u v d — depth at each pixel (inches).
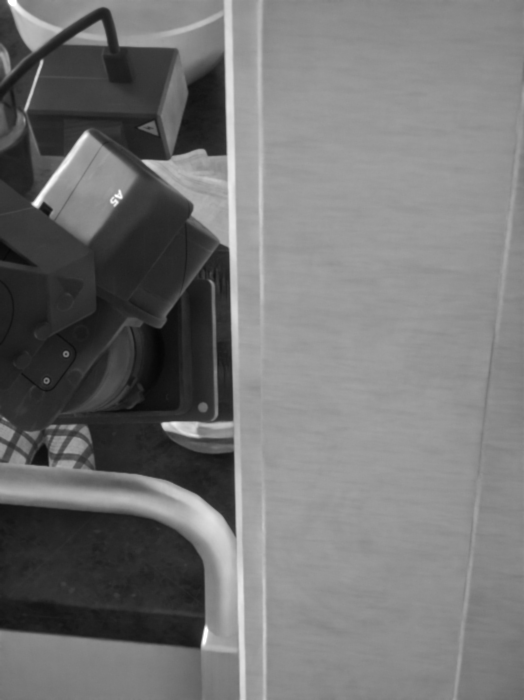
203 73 53.23
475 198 22.26
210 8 56.00
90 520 40.40
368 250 23.06
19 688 40.90
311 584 27.84
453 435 25.17
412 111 21.49
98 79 30.91
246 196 23.01
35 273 26.42
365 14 20.65
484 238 22.67
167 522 34.99
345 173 22.26
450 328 23.80
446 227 22.63
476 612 27.06
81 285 27.19
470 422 24.95
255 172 22.73
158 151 30.96
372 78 21.24
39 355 28.57
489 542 25.93
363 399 24.92
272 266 23.47
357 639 28.63
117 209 27.39
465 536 26.60
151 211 27.48
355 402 24.98
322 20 20.78
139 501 34.80
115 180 27.59
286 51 21.14
